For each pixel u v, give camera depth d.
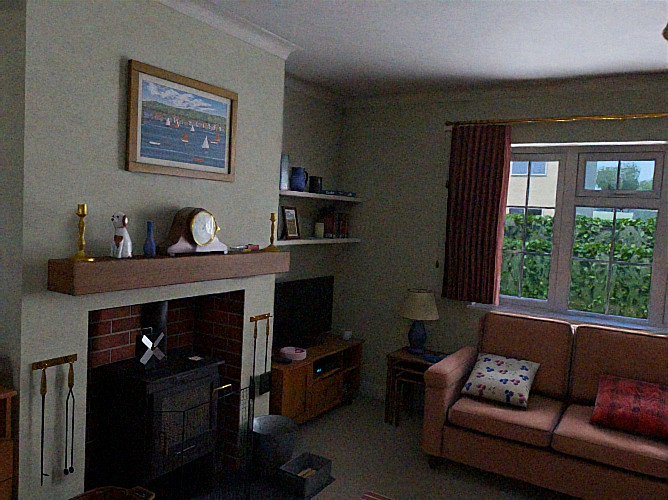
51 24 1.964
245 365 3.063
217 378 2.749
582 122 3.561
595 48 2.880
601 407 2.877
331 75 3.747
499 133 3.769
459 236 3.933
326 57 3.318
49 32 1.960
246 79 2.879
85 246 2.151
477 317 3.963
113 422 2.520
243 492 2.828
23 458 2.005
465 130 3.875
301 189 3.795
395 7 2.464
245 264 2.733
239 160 2.883
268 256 2.888
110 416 2.530
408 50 3.090
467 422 3.014
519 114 3.769
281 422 3.197
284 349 3.609
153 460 2.431
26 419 2.002
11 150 1.960
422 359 3.812
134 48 2.272
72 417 2.139
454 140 3.968
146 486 2.798
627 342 3.096
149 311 2.628
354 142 4.459
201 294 2.722
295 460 3.017
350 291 4.518
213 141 2.688
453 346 4.065
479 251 3.839
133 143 2.272
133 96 2.254
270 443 2.939
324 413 4.033
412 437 3.681
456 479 3.120
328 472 2.980
